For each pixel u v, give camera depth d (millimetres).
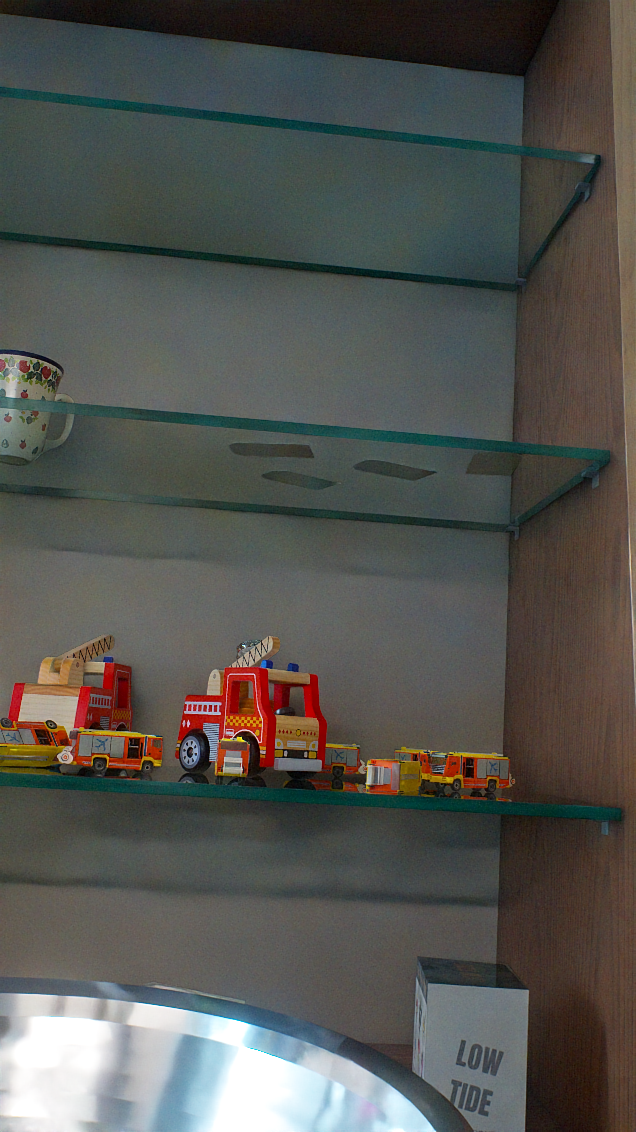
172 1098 172
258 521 1343
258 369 1376
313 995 1256
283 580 1334
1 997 182
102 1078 176
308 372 1382
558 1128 1007
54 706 1072
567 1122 999
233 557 1332
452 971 954
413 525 1362
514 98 1477
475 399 1399
